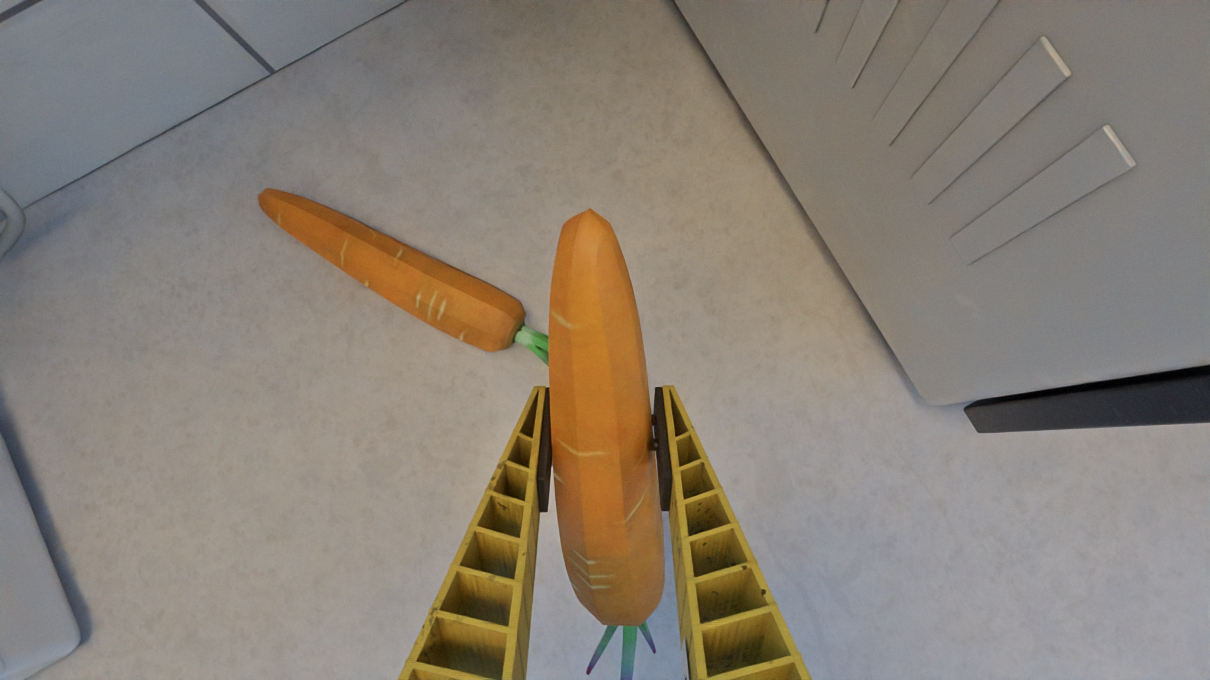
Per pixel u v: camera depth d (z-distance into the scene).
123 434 0.326
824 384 0.311
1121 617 0.291
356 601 0.310
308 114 0.343
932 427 0.306
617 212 0.327
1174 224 0.130
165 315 0.333
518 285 0.325
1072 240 0.157
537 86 0.338
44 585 0.299
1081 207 0.149
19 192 0.335
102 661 0.313
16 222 0.311
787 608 0.299
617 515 0.168
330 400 0.323
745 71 0.282
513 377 0.319
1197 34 0.108
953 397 0.259
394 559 0.311
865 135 0.219
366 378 0.323
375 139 0.339
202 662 0.310
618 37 0.339
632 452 0.158
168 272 0.336
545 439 0.159
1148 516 0.296
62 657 0.299
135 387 0.329
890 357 0.311
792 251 0.320
